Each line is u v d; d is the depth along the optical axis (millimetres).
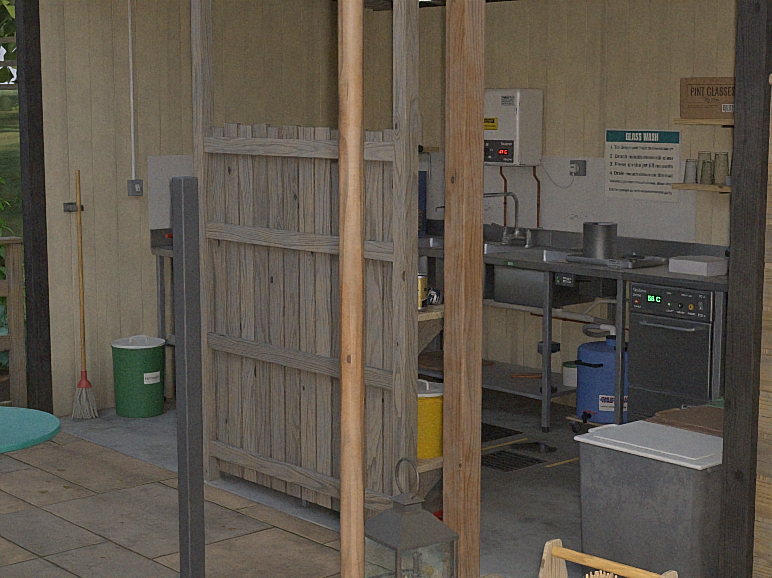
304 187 5565
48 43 7235
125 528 5542
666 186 7112
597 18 7365
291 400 5763
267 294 5823
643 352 6586
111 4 7461
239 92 8086
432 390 5383
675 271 6576
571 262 7020
